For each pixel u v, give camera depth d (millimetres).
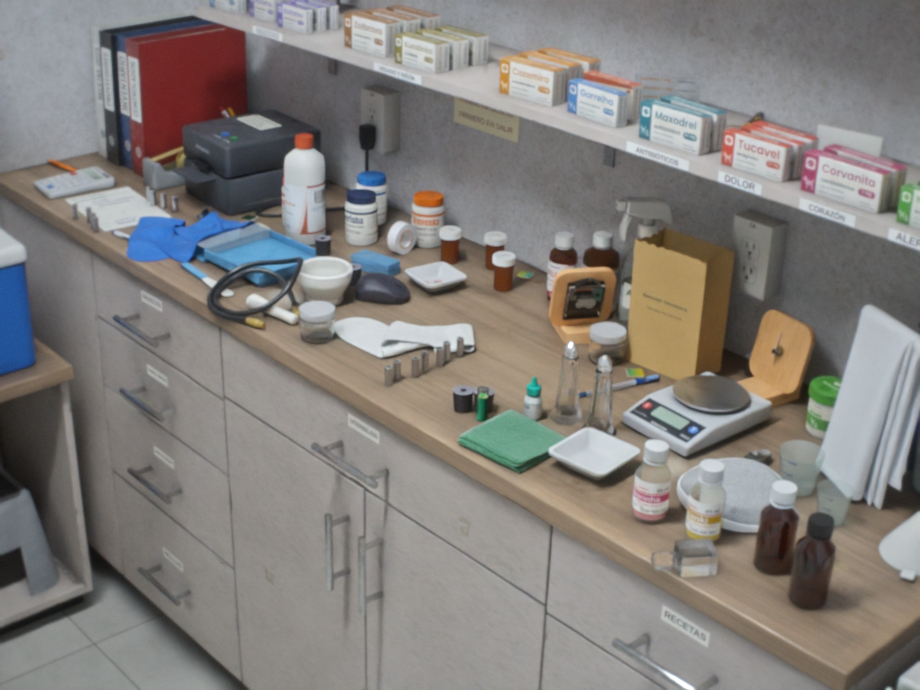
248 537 2399
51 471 2863
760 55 1941
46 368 2641
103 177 2772
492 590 1885
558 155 2313
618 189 2230
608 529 1668
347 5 2623
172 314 2383
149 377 2525
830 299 1968
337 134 2777
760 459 1826
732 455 1839
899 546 1601
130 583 3049
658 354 2052
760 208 2020
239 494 2378
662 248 1985
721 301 2012
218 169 2607
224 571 2512
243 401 2273
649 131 1841
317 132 2680
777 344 1967
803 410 1962
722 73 2002
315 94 2797
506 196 2442
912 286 1854
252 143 2597
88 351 2709
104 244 2489
